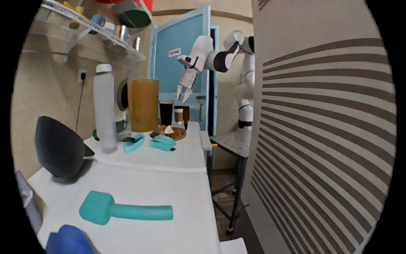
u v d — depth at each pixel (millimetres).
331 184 123
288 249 179
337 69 110
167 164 344
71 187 150
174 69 1352
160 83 1509
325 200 126
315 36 146
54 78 252
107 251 80
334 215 91
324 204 125
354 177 69
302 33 182
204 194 239
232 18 1497
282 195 272
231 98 1745
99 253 69
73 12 142
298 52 212
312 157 188
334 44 101
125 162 324
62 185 135
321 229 108
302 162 218
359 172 61
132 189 225
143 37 1432
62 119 356
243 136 902
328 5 73
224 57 529
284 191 269
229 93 1728
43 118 84
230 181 1643
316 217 136
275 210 289
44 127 84
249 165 520
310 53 175
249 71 817
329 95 142
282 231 231
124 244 105
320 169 158
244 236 485
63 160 128
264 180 381
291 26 213
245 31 1552
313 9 120
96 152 341
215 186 1546
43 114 196
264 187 375
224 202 1269
